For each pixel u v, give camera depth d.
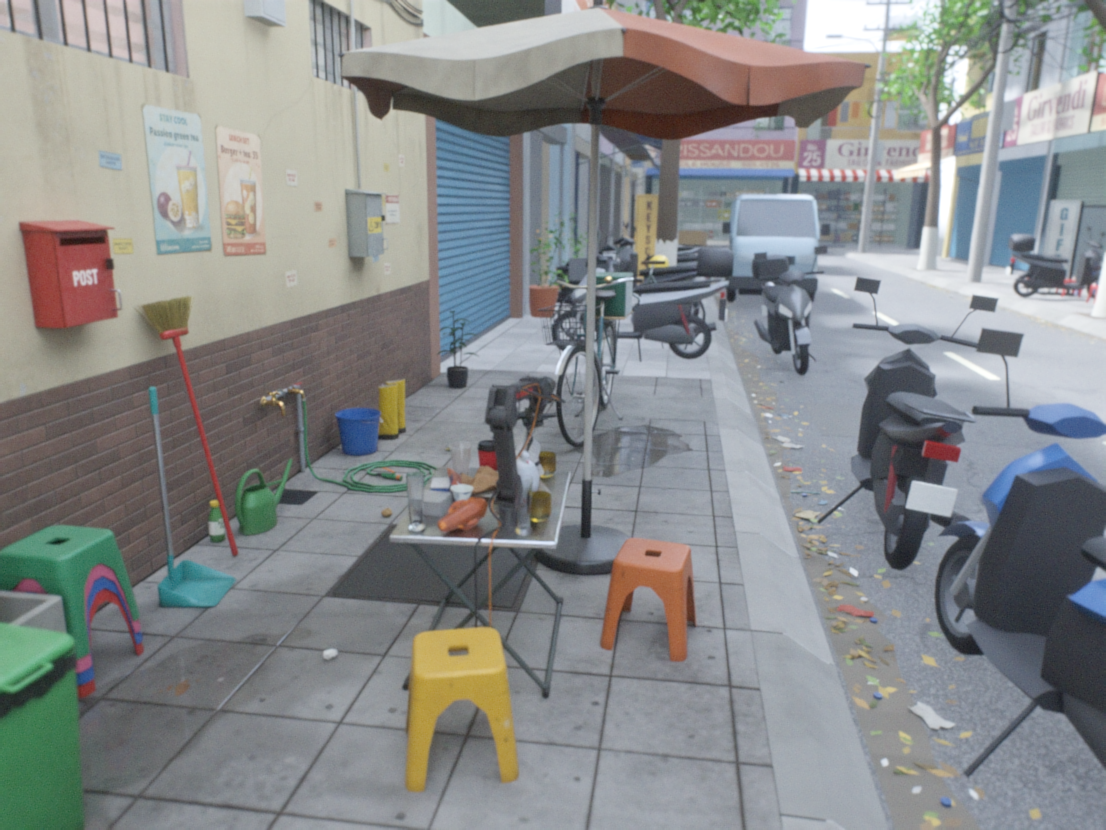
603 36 2.371
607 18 2.702
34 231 2.769
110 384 3.251
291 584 3.490
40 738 1.939
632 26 2.464
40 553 2.631
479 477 2.979
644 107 4.093
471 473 3.198
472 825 2.154
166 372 3.604
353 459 5.196
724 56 2.668
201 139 3.774
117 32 3.859
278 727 2.543
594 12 3.052
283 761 2.389
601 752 2.449
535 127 4.188
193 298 3.632
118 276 3.266
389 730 2.538
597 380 5.719
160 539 3.624
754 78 2.655
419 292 7.056
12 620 2.592
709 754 2.447
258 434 4.430
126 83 3.259
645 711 2.652
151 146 3.424
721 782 2.329
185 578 3.511
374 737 2.504
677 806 2.233
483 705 2.267
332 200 5.218
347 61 2.801
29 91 2.783
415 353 7.029
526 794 2.270
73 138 2.992
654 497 4.596
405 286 6.697
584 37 2.402
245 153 4.157
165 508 3.297
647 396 7.033
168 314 3.454
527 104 4.075
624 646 3.039
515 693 2.740
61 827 2.035
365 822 2.163
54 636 2.001
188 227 3.707
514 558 3.777
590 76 3.631
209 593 3.392
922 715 2.844
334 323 5.343
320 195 5.043
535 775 2.347
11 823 1.887
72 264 2.850
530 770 2.367
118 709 2.624
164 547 3.652
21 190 2.769
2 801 1.856
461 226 8.780
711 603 3.378
